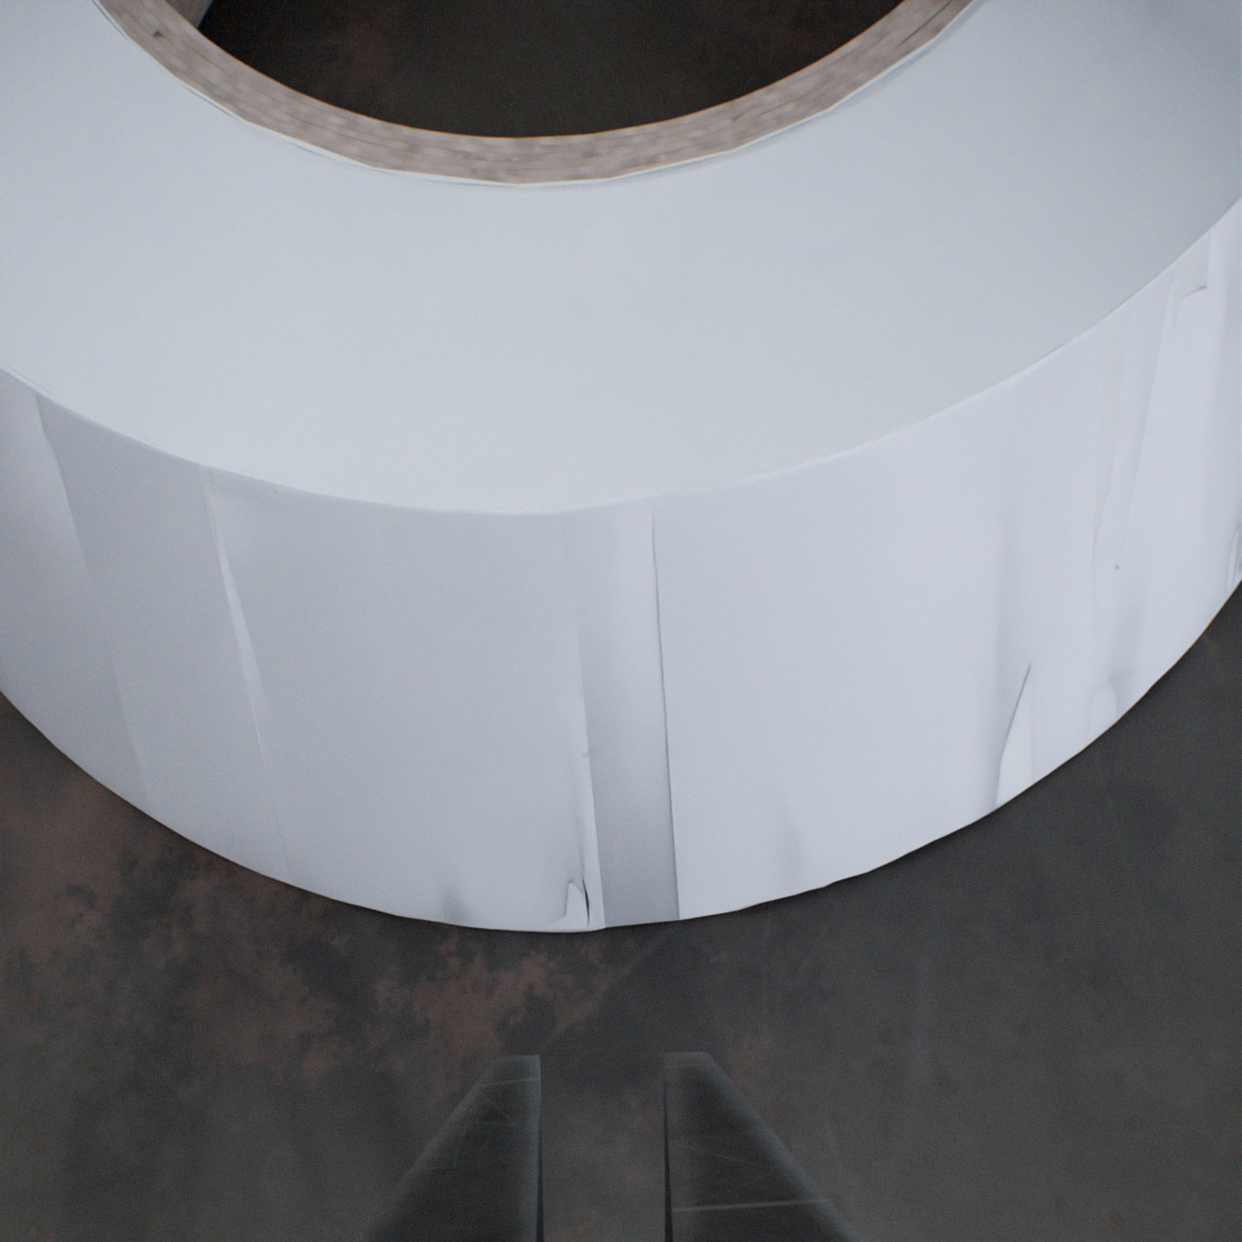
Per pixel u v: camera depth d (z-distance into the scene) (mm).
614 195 209
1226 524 232
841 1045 228
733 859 228
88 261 209
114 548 214
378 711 216
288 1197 227
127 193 211
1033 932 231
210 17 271
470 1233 112
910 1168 224
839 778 224
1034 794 236
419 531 201
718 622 209
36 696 239
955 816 233
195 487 204
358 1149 228
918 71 211
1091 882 232
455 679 212
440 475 201
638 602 206
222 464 202
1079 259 204
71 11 218
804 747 220
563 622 207
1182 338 210
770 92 212
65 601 224
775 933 232
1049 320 202
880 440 200
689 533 202
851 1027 229
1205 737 237
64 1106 231
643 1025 230
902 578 210
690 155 210
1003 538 212
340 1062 231
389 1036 231
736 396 202
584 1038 230
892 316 203
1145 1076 226
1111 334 204
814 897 233
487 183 210
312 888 236
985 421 202
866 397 201
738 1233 112
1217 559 235
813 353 202
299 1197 227
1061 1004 229
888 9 267
